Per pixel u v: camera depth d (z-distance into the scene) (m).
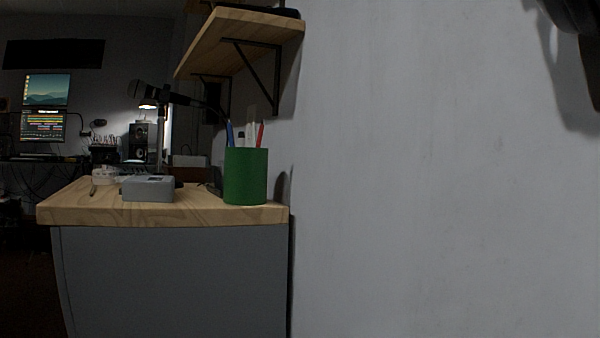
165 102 0.812
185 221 0.558
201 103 0.867
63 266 0.462
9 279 1.611
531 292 0.250
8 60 2.460
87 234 0.480
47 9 2.537
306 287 0.613
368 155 0.469
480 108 0.311
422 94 0.381
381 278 0.435
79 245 0.473
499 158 0.292
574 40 0.214
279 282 0.641
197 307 0.570
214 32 0.642
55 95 2.741
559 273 0.227
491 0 0.287
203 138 2.703
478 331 0.295
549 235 0.241
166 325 0.544
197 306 0.570
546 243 0.243
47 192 2.834
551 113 0.242
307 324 0.607
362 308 0.467
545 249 0.243
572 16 0.161
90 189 0.676
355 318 0.480
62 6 2.559
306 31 0.634
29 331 1.151
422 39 0.378
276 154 0.740
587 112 0.211
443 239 0.350
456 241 0.334
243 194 0.620
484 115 0.307
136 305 0.519
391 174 0.427
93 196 0.587
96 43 2.962
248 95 0.918
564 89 0.229
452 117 0.343
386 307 0.423
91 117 3.032
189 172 0.959
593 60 0.200
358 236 0.483
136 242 0.520
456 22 0.331
